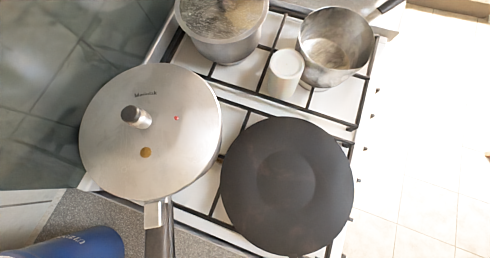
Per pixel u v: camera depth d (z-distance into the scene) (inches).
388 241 47.28
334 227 14.98
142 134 11.71
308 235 14.93
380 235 47.63
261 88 20.29
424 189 50.11
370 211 49.01
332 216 15.23
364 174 51.30
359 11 21.30
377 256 46.54
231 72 20.84
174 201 17.63
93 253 13.18
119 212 16.57
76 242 12.94
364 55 16.39
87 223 16.42
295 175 16.29
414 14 63.67
